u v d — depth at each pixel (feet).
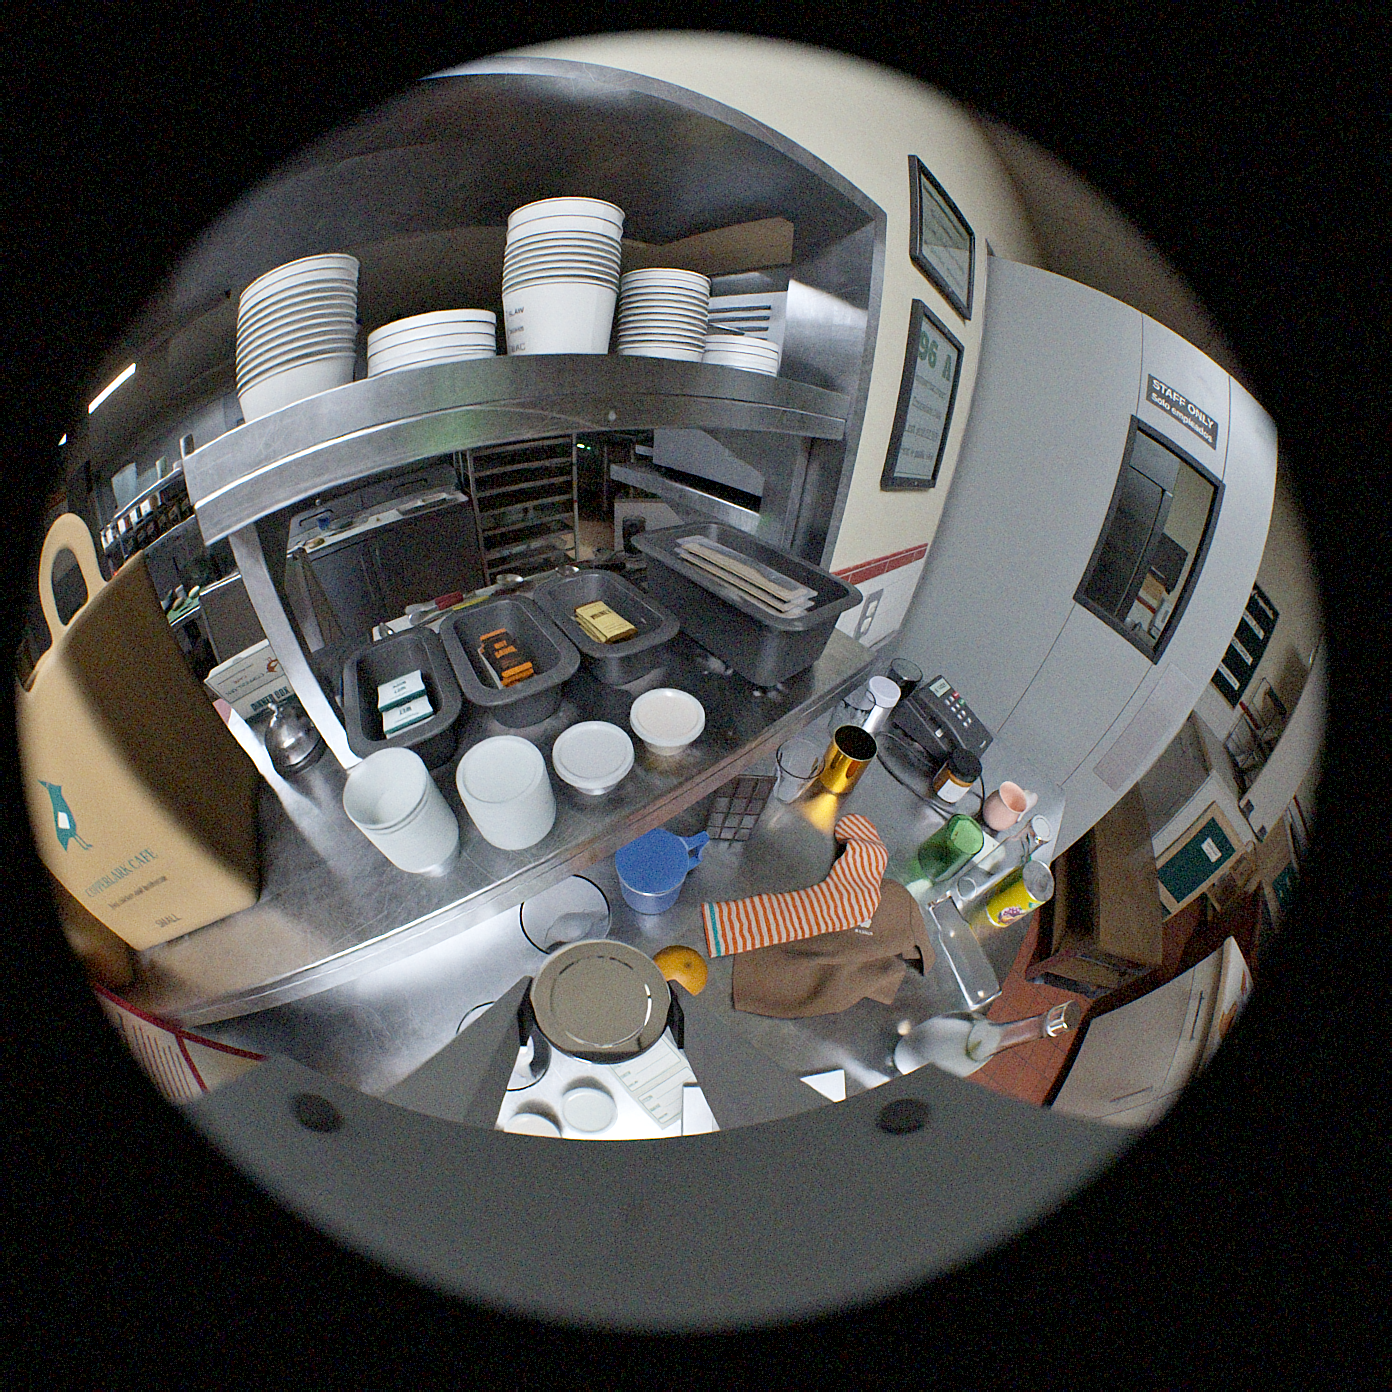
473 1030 0.231
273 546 0.697
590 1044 0.300
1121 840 3.026
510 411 0.674
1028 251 1.158
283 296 0.234
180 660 0.537
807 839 1.912
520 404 0.676
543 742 1.172
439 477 6.489
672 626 1.298
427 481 6.363
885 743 2.446
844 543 1.789
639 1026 0.324
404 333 0.499
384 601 6.220
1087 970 2.420
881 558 2.113
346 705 0.923
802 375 1.350
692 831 1.931
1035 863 1.373
